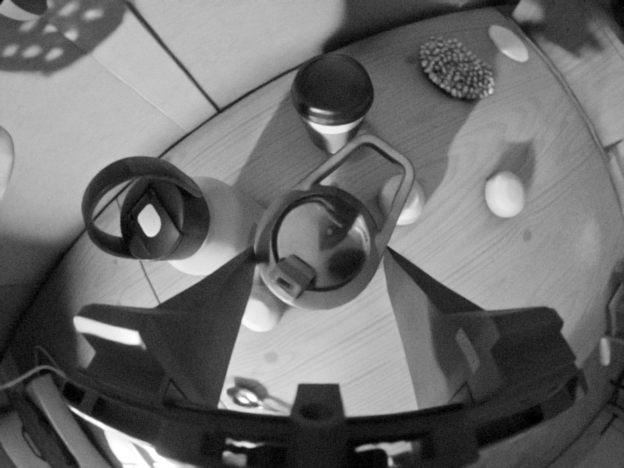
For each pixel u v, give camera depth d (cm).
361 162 27.6
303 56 28.9
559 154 25.4
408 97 27.4
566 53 21.1
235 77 26.5
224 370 9.3
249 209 19.9
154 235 12.1
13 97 8.5
